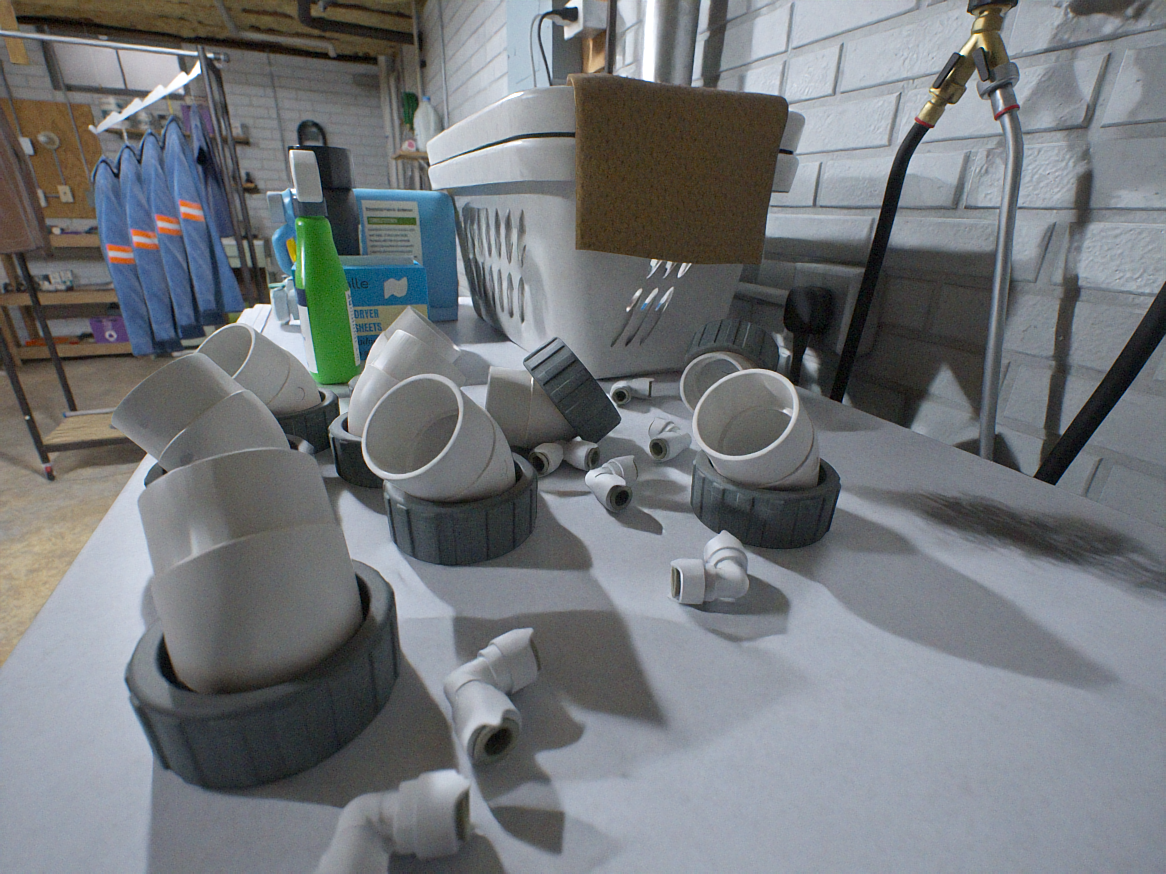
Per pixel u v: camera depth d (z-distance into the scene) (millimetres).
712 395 371
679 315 695
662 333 698
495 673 235
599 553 351
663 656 271
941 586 328
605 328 663
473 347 853
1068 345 588
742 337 564
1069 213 576
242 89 4359
